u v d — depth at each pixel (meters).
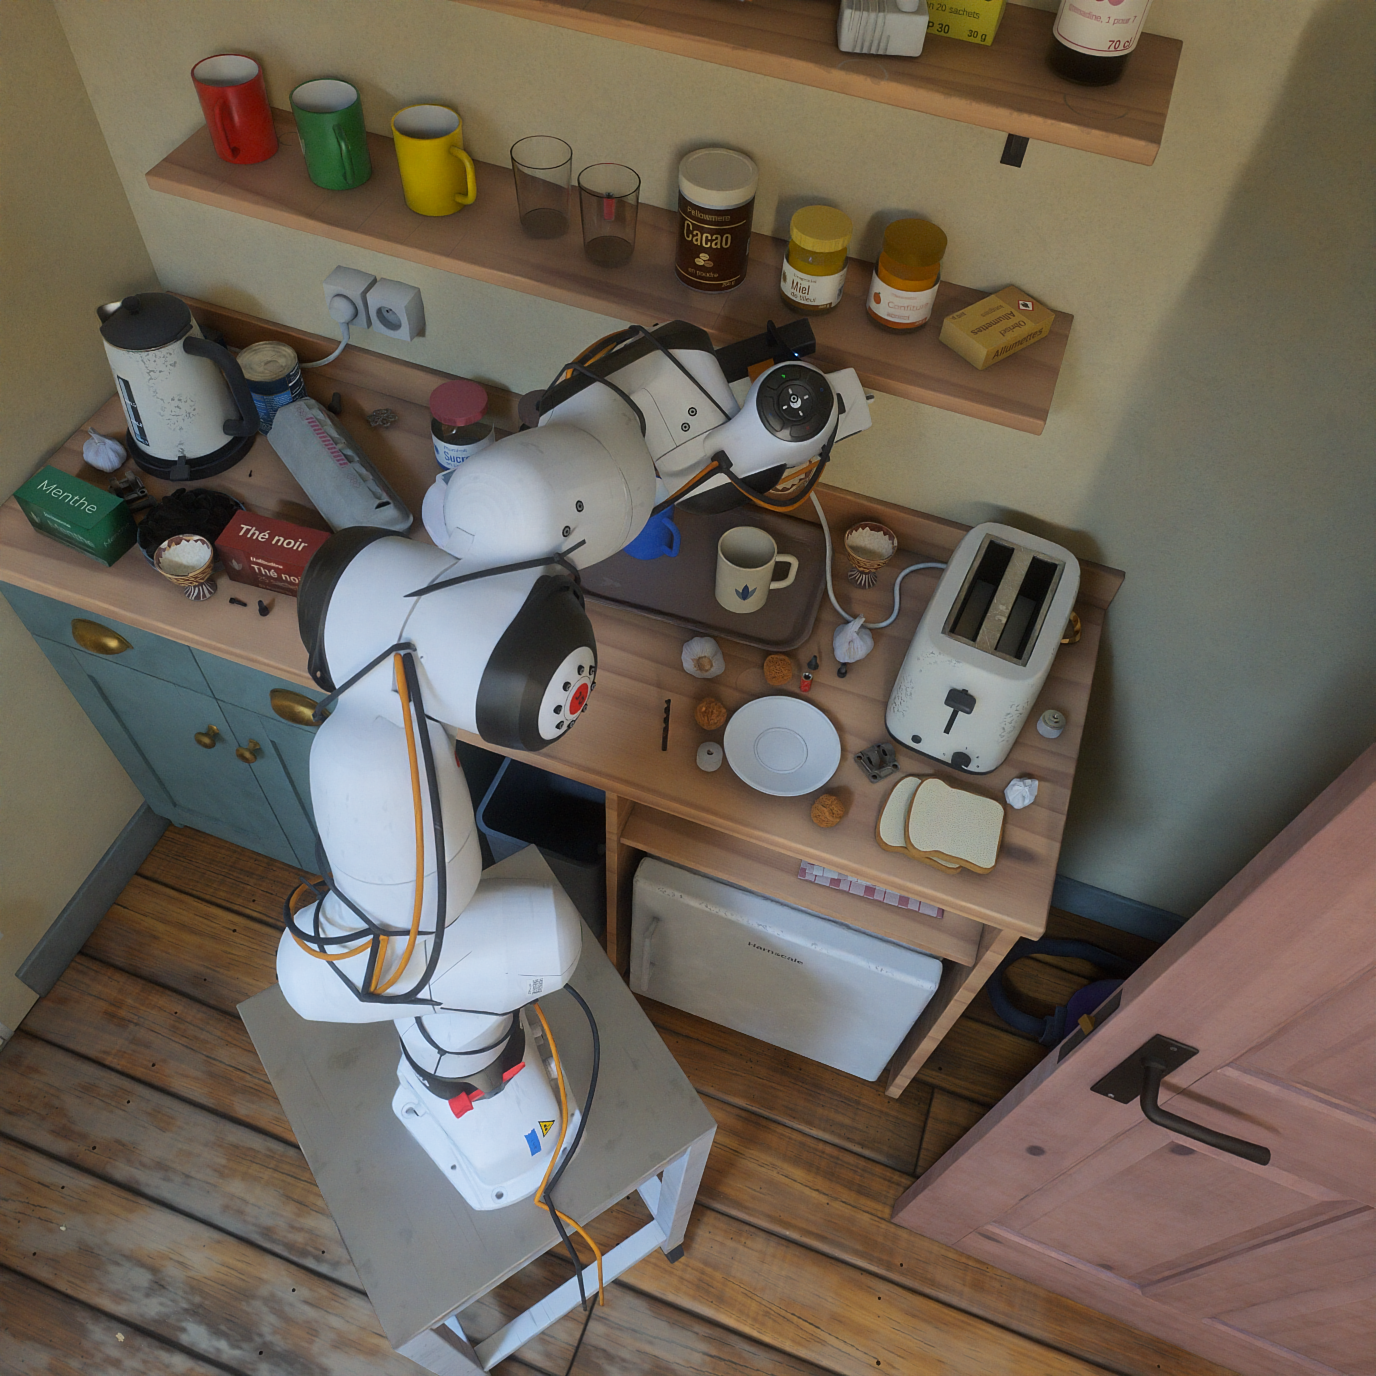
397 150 1.278
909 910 1.583
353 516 1.533
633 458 0.848
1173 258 1.199
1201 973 0.942
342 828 0.753
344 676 0.764
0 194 1.459
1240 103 1.064
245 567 1.513
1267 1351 1.667
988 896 1.335
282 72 1.405
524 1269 1.852
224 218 1.629
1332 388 1.248
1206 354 1.269
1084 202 1.186
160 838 2.260
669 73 1.234
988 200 1.220
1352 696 1.585
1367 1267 1.284
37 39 1.439
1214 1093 1.100
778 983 1.807
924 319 1.239
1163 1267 1.580
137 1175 1.902
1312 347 1.221
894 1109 2.031
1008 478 1.499
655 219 1.349
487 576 0.741
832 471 1.598
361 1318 1.799
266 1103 1.980
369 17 1.306
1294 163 1.088
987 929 1.537
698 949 1.814
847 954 1.650
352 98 1.321
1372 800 0.710
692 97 1.246
